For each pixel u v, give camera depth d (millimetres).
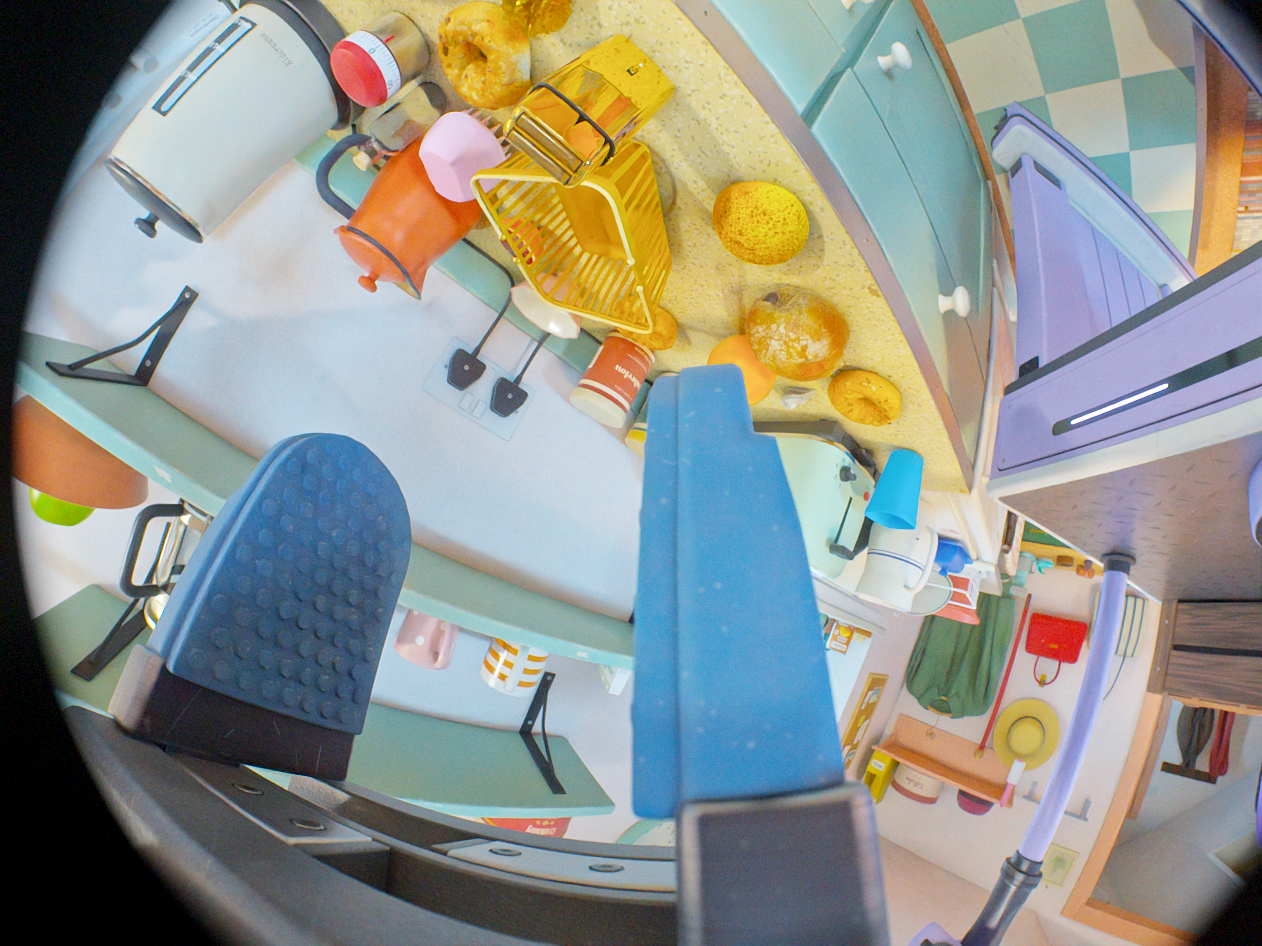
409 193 298
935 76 522
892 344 353
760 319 351
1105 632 324
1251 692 194
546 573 620
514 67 194
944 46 553
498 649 456
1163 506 234
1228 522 191
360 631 56
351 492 60
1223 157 346
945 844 1303
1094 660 320
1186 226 523
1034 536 1585
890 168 317
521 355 573
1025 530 1631
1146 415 208
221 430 298
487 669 448
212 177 157
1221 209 427
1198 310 169
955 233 498
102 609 156
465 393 513
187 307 247
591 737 681
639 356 561
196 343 264
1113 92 422
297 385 365
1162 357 201
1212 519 203
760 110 201
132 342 182
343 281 389
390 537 69
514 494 581
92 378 135
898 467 508
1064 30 384
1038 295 440
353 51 153
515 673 423
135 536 156
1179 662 313
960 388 471
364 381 426
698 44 171
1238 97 240
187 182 139
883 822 1564
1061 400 313
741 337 421
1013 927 754
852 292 318
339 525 56
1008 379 785
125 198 157
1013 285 985
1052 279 444
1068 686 1350
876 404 418
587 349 626
